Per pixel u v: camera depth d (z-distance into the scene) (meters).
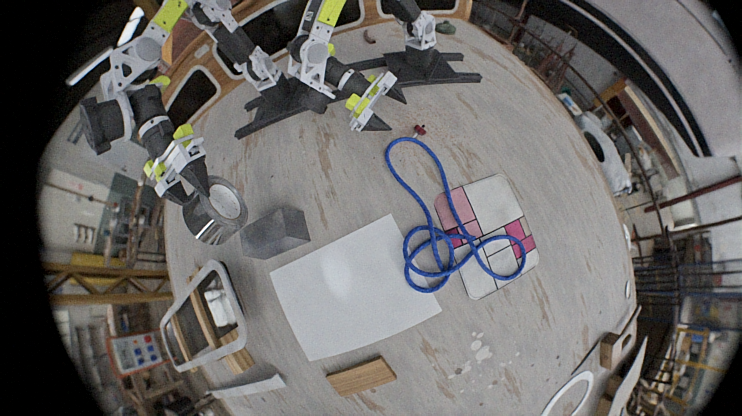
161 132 0.089
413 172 0.405
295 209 0.381
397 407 0.237
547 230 0.359
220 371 0.218
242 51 0.227
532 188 0.393
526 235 0.355
